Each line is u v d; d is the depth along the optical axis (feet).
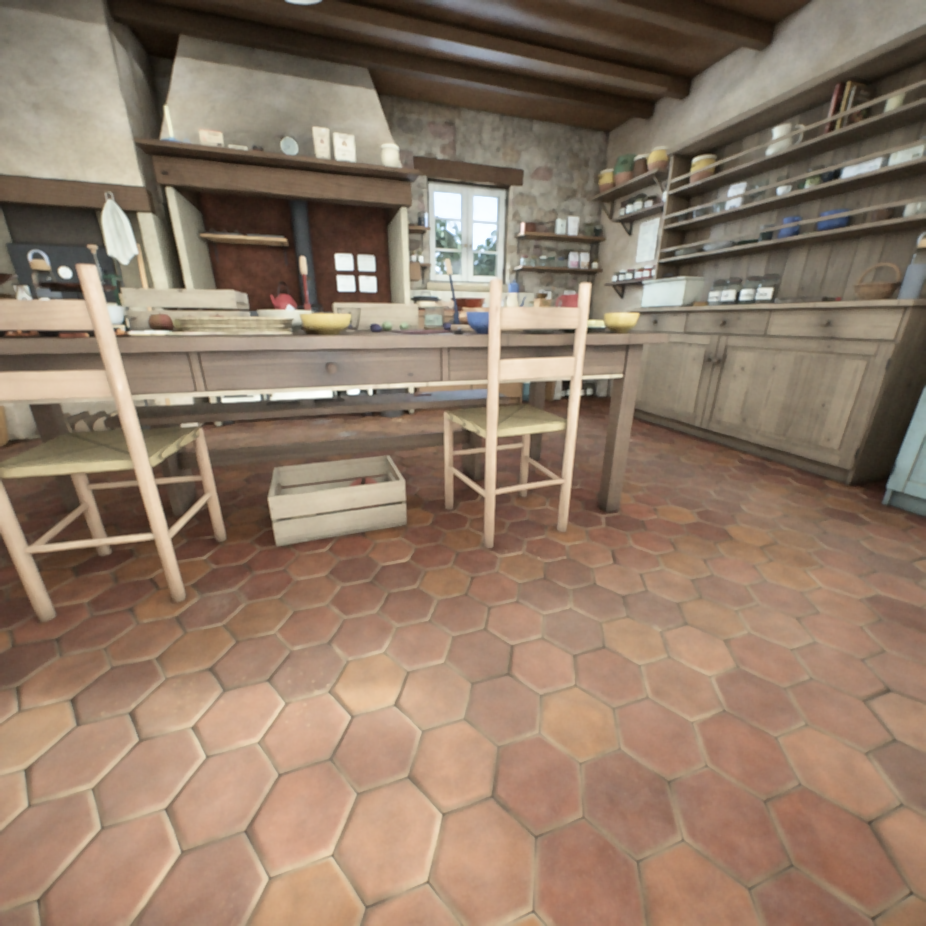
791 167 8.472
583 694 3.056
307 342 3.862
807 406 7.365
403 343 4.140
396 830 2.237
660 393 10.604
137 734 2.786
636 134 12.427
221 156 8.601
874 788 2.449
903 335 6.121
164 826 2.251
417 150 12.055
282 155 8.711
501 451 8.684
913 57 6.456
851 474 6.888
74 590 4.195
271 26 8.679
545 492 6.623
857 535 5.337
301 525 5.046
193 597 4.096
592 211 14.275
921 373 6.560
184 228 9.245
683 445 9.150
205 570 4.539
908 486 5.892
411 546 5.036
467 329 5.228
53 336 3.593
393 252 11.794
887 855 2.151
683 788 2.443
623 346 5.161
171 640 3.552
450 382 4.618
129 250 8.681
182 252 9.154
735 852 2.150
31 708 2.968
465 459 7.509
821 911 1.939
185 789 2.429
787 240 8.025
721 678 3.199
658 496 6.498
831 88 7.326
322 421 11.151
